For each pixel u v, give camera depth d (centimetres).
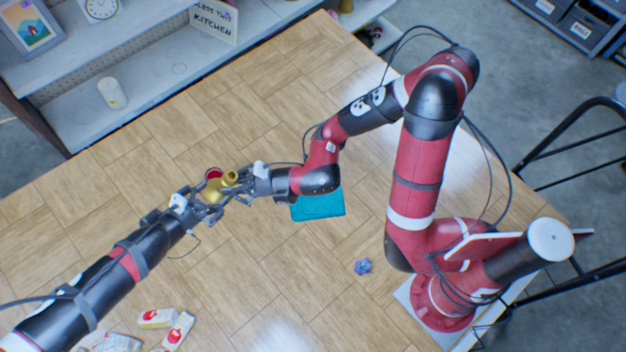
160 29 174.0
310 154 113.2
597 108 278.7
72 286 73.5
